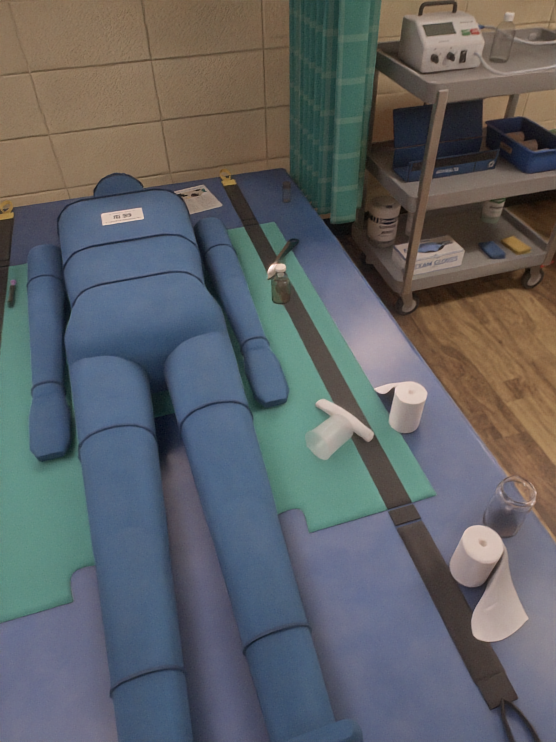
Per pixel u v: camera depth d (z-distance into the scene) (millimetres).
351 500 975
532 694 752
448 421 1107
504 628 807
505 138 1954
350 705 745
